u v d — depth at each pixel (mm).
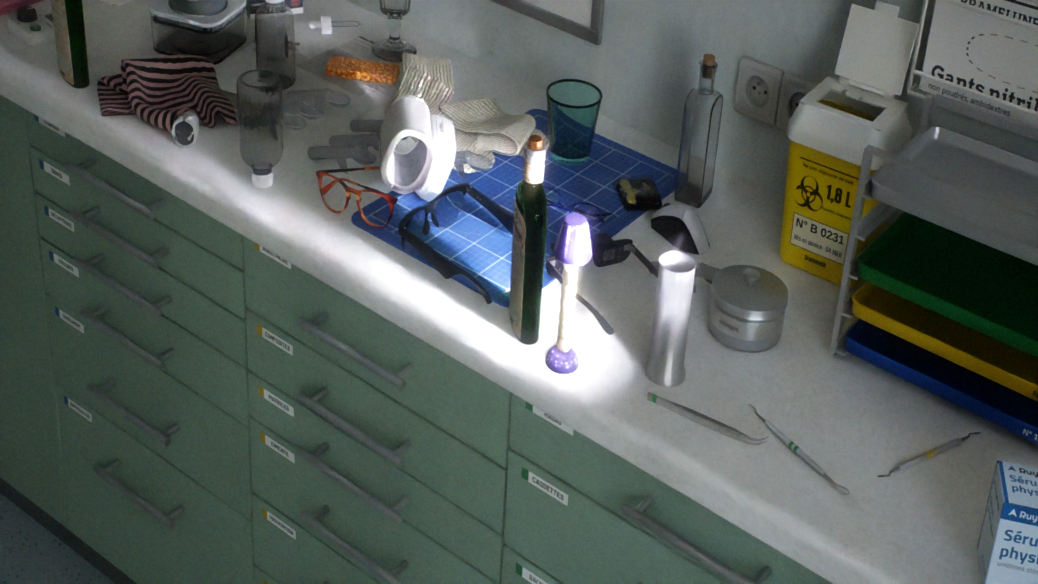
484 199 1930
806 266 1919
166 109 2155
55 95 2178
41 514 2807
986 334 1630
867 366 1761
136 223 2184
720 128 2132
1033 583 1441
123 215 2199
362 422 1986
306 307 1985
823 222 1878
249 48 2365
